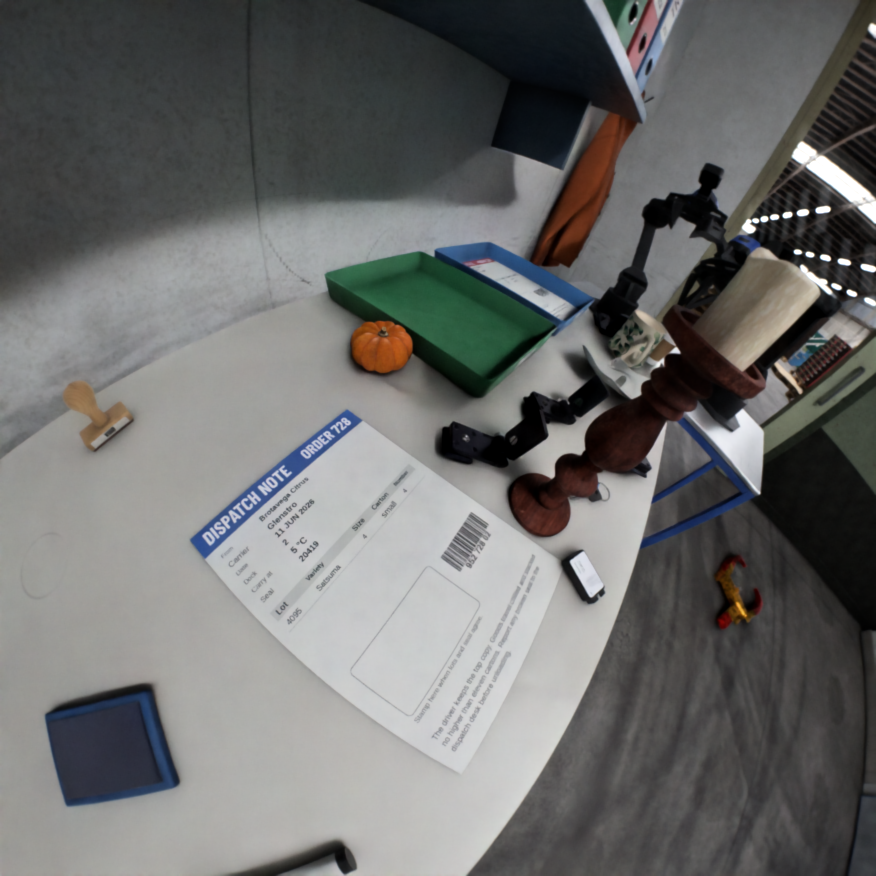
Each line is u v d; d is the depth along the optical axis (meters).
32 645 0.105
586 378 0.484
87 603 0.146
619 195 1.404
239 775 0.120
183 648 0.159
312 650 0.185
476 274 0.557
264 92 0.209
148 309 0.291
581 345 0.557
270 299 0.446
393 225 0.534
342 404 0.330
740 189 0.950
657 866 0.445
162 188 0.211
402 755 0.155
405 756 0.155
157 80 0.124
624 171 1.274
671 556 1.370
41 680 0.095
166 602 0.173
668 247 1.406
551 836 0.563
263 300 0.435
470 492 0.299
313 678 0.175
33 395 0.205
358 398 0.340
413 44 0.258
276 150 0.278
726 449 0.609
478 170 0.576
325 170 0.350
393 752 0.155
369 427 0.316
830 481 1.292
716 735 0.801
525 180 0.732
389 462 0.296
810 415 1.261
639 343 0.509
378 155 0.390
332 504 0.257
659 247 1.441
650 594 1.213
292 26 0.160
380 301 0.477
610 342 0.566
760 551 1.546
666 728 0.829
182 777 0.105
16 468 0.171
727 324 0.109
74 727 0.086
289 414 0.305
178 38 0.104
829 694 0.897
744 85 0.599
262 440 0.279
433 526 0.266
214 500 0.232
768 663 1.039
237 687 0.156
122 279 0.240
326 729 0.156
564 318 0.598
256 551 0.216
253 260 0.373
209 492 0.234
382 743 0.158
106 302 0.238
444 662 0.200
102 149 0.134
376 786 0.138
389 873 0.098
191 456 0.249
